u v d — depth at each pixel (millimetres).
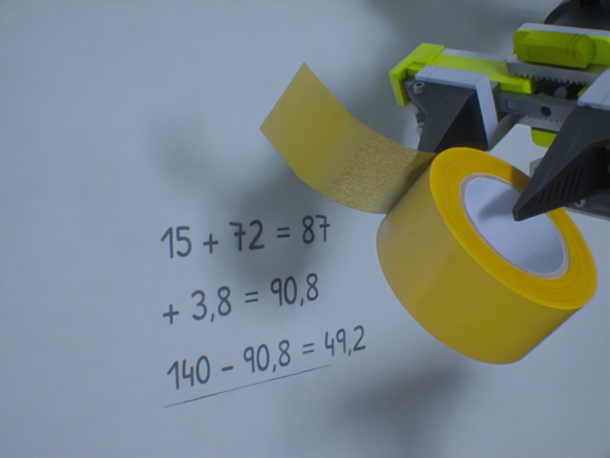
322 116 385
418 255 371
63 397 570
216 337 635
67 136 562
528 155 822
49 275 560
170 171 606
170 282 611
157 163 600
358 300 711
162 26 596
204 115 619
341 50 686
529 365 841
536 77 452
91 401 582
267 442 667
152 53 593
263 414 663
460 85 454
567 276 382
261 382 660
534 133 476
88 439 582
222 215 632
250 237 647
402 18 721
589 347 894
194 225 619
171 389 616
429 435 768
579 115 407
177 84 605
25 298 552
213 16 618
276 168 657
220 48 623
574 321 877
